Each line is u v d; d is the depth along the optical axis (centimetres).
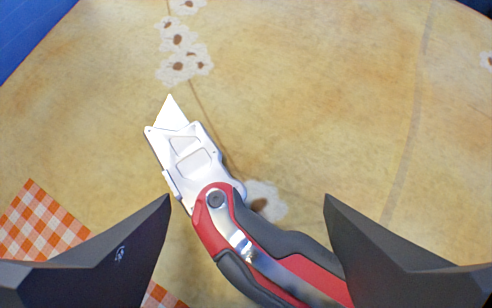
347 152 13.8
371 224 8.9
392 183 12.9
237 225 10.8
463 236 11.4
